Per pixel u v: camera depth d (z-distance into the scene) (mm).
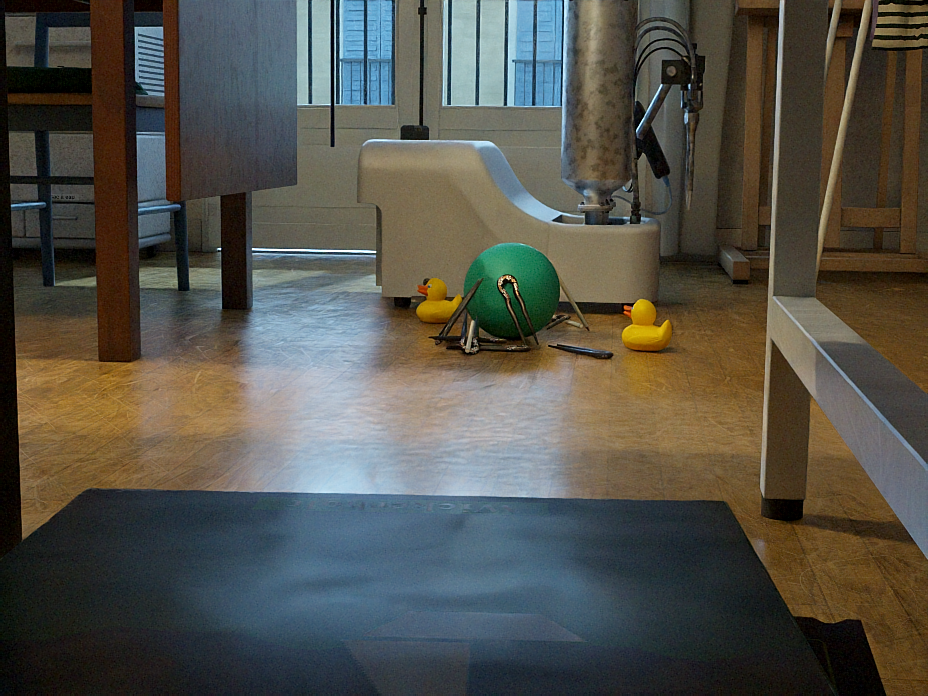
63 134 4146
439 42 4420
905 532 1385
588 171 3086
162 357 2423
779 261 1389
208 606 230
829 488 1558
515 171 4454
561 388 2167
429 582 244
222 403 2013
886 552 1316
